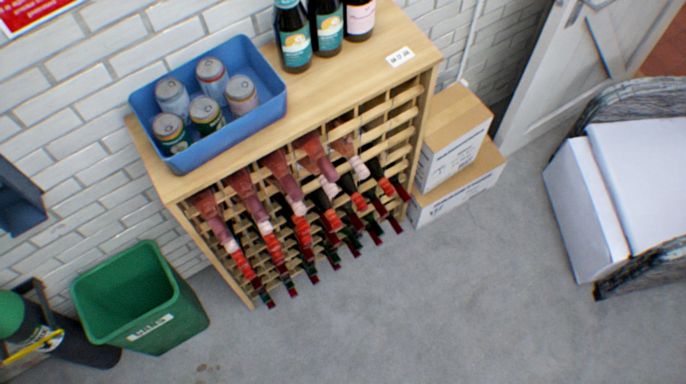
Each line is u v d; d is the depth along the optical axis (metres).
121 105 1.183
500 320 2.065
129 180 1.421
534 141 2.405
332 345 2.038
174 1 1.029
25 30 0.871
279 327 2.071
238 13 1.154
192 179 1.126
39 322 1.455
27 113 1.033
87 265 1.649
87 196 1.367
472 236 2.216
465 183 2.055
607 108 1.853
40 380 1.983
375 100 1.439
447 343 2.032
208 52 1.148
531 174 2.333
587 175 1.928
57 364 2.011
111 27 0.995
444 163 1.885
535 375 1.970
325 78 1.230
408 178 1.865
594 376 1.959
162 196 1.110
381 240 2.064
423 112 1.475
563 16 1.475
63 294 1.697
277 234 1.679
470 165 2.088
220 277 2.161
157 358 2.023
